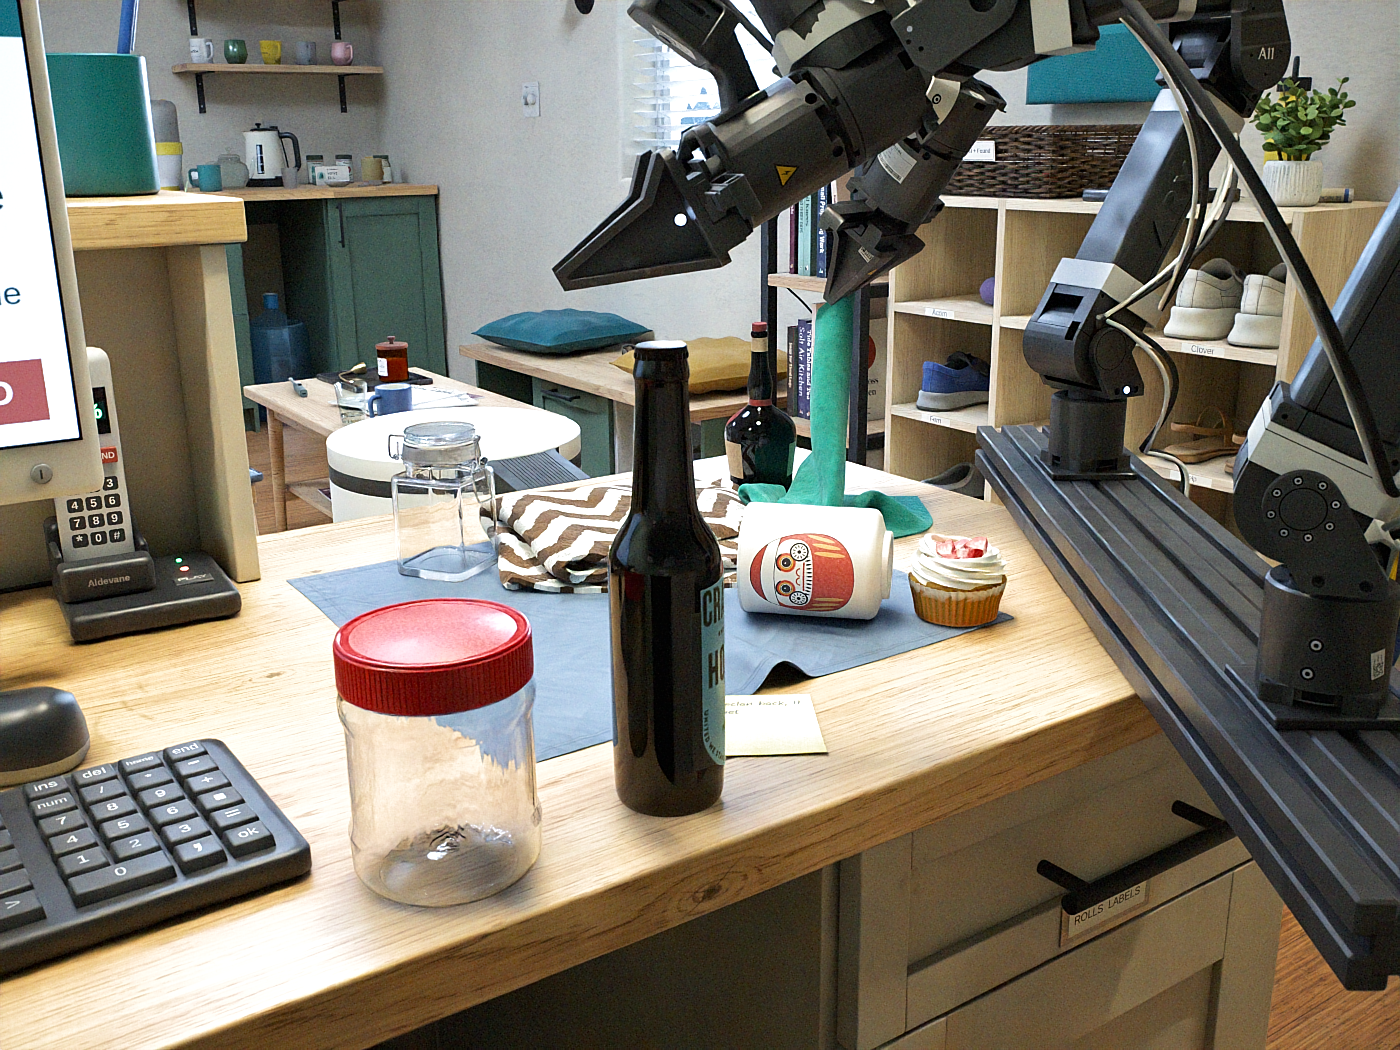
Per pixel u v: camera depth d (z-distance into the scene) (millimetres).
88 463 797
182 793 629
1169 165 1061
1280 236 514
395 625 584
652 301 4138
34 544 1004
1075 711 761
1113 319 1059
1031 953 819
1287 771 603
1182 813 864
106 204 883
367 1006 534
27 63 733
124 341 1008
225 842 597
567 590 964
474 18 4802
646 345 606
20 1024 503
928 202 1010
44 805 617
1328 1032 1655
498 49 4692
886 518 1119
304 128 5542
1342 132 2263
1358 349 600
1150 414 2349
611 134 4173
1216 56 1054
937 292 2802
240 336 4984
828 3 642
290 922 566
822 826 660
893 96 649
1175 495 1053
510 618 591
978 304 2688
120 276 996
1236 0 1043
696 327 3962
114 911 551
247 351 5011
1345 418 610
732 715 757
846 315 1085
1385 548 653
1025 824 800
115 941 554
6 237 746
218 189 4853
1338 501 606
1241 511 632
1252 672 694
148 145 989
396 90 5475
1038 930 818
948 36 618
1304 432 613
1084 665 827
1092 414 1090
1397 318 591
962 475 2921
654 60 4072
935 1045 785
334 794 676
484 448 1716
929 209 1021
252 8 5324
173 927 563
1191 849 815
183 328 1002
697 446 3710
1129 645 813
